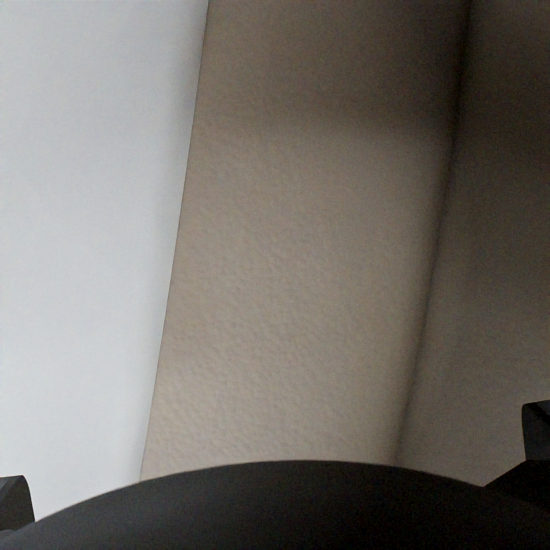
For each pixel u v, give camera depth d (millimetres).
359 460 237
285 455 240
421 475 69
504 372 222
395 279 234
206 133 239
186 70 239
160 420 245
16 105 248
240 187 238
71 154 246
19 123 248
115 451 247
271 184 237
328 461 72
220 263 240
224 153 239
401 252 233
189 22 239
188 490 69
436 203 234
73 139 245
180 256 242
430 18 229
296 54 234
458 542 56
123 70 242
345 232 235
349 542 56
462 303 228
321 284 237
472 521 61
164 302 243
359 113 233
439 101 231
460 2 230
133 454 246
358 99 233
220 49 238
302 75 235
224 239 240
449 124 233
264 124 236
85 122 245
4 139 249
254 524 60
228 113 238
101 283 246
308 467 70
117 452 247
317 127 235
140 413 245
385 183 233
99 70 243
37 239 248
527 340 219
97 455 248
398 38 231
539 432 166
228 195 239
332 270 236
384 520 59
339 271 236
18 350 251
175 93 240
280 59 235
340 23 232
